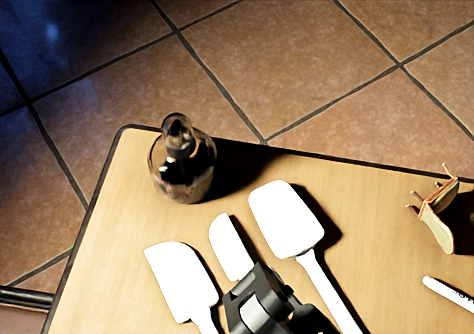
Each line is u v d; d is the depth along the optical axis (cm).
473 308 65.5
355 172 75.5
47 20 186.3
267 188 72.7
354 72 175.0
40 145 162.6
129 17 186.7
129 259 69.7
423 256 69.7
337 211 72.7
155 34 183.0
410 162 159.2
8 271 144.2
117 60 178.0
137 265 69.3
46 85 173.2
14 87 172.8
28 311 92.5
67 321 66.0
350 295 67.3
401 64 176.7
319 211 72.7
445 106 168.6
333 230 71.4
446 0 189.7
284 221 70.6
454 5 188.6
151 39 182.0
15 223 150.7
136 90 172.0
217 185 74.6
